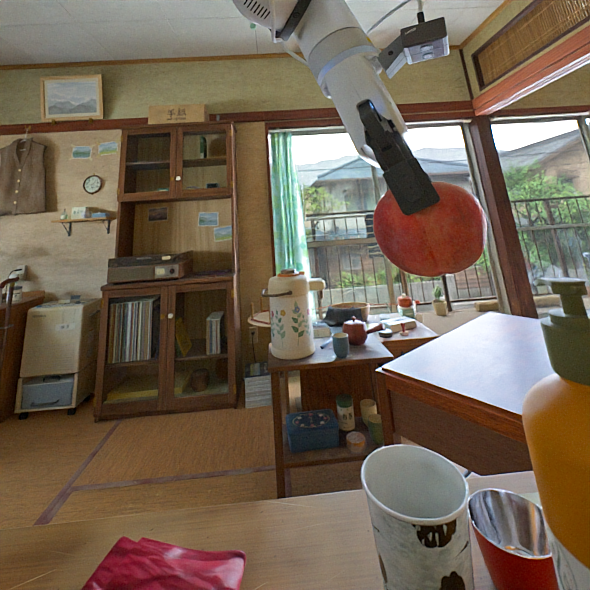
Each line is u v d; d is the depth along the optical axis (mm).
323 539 295
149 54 2718
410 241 269
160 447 1549
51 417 1881
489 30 2549
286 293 1340
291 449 1228
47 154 2560
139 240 2377
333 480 1279
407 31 332
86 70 2760
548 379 195
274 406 1217
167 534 310
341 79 325
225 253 2372
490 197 2612
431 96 2795
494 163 2642
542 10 2094
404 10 2375
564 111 2806
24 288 2303
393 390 888
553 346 188
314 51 366
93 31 2365
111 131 2626
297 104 2738
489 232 2633
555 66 1965
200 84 2758
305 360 1281
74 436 1684
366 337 1402
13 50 2528
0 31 2294
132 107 2685
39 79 2725
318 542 292
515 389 771
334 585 257
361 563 272
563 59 1910
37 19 2197
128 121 2630
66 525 328
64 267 2348
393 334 1819
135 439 1623
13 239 2387
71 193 2487
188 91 2738
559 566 166
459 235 258
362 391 1521
